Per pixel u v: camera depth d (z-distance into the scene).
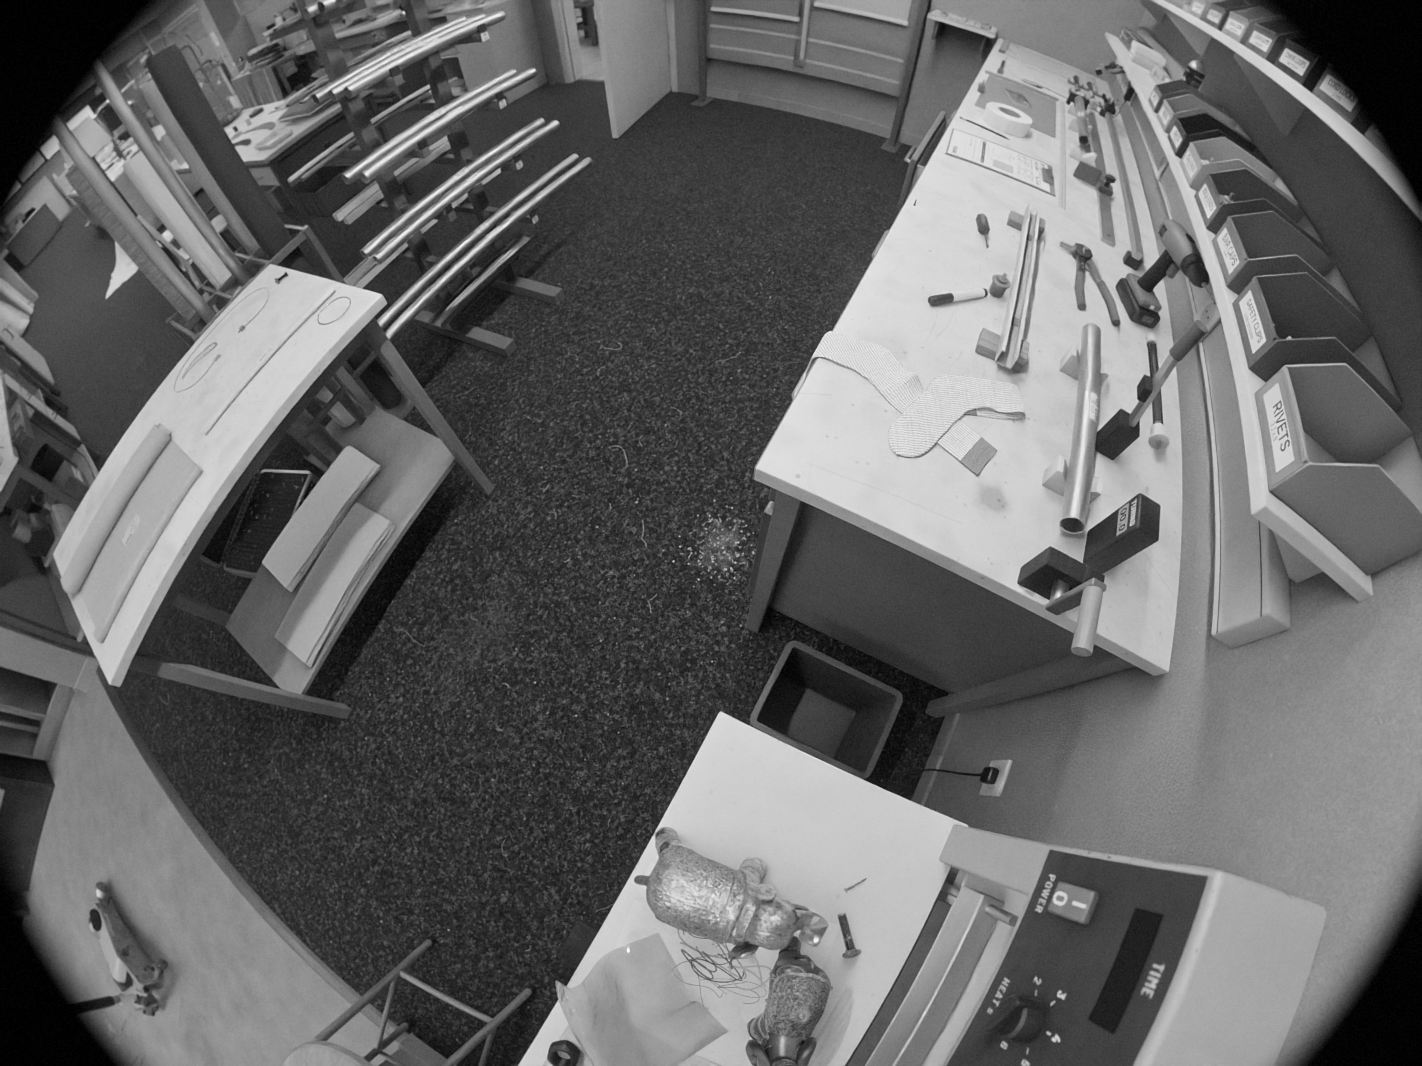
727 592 1.567
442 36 0.930
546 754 1.383
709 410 1.824
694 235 2.240
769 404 1.834
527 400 1.856
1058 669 0.813
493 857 1.264
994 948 0.483
